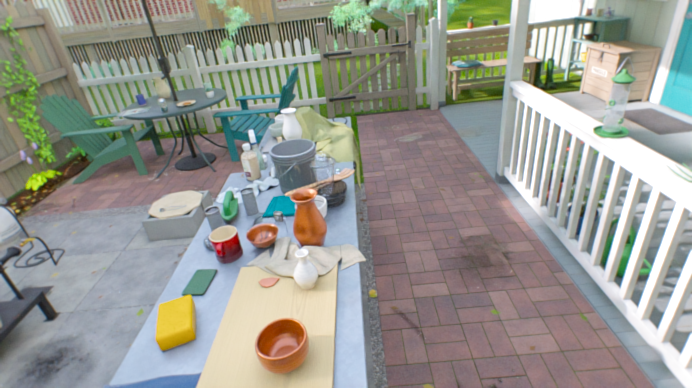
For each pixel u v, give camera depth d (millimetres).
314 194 1169
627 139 1726
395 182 3383
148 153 4700
